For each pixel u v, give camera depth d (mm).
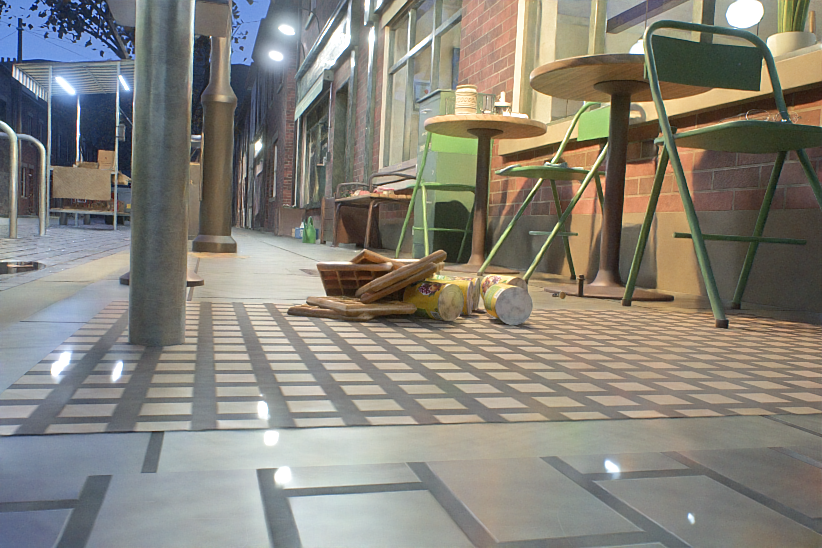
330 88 10438
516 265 4089
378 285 1341
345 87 9707
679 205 2692
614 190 2331
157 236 960
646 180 2900
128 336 992
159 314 968
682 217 2673
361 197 5773
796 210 2156
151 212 956
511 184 4191
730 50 1987
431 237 4460
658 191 1860
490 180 4505
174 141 961
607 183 2346
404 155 6688
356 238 7170
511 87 4233
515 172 2890
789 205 2183
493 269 3408
